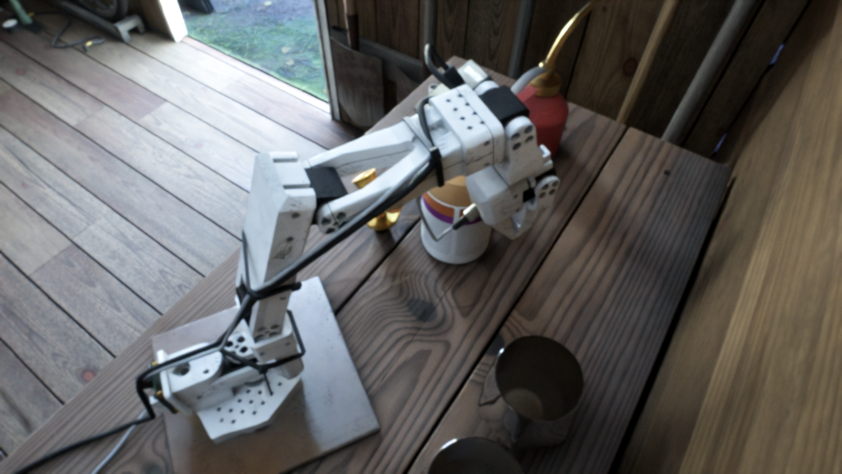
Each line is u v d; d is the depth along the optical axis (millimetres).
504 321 543
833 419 176
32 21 2281
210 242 1526
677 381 415
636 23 1023
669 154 691
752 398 253
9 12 2342
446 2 1259
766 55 921
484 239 554
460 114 327
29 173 1692
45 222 1563
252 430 444
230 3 2398
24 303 1385
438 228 529
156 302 1396
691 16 953
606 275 567
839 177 295
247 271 333
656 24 924
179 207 1609
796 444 191
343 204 308
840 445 165
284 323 393
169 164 1727
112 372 488
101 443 446
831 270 242
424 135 321
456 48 1337
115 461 437
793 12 852
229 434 436
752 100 930
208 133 1827
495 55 1280
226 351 402
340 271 565
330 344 500
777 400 226
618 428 463
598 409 474
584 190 647
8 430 1173
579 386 406
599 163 678
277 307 353
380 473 437
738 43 937
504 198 393
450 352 508
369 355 505
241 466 429
